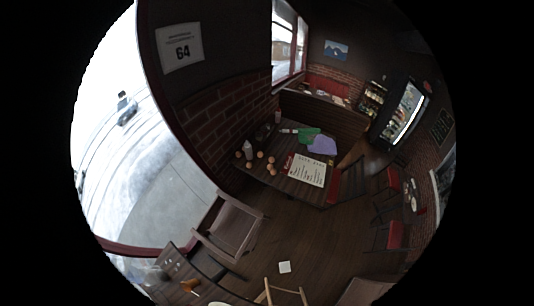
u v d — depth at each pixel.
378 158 1.616
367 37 0.779
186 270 0.230
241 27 0.384
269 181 0.703
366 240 0.664
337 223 0.981
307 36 1.471
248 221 0.715
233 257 0.375
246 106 0.793
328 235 0.895
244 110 0.792
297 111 1.292
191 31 0.208
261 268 0.682
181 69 0.287
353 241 0.735
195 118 0.451
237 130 0.814
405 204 0.334
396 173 0.846
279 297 0.346
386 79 1.112
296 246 0.863
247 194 1.337
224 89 0.537
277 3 0.420
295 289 0.422
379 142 1.616
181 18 0.131
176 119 0.385
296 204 1.233
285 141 0.947
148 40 0.099
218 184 0.888
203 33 0.259
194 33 0.225
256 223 0.529
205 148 0.583
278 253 0.818
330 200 0.818
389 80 1.051
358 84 1.698
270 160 0.762
